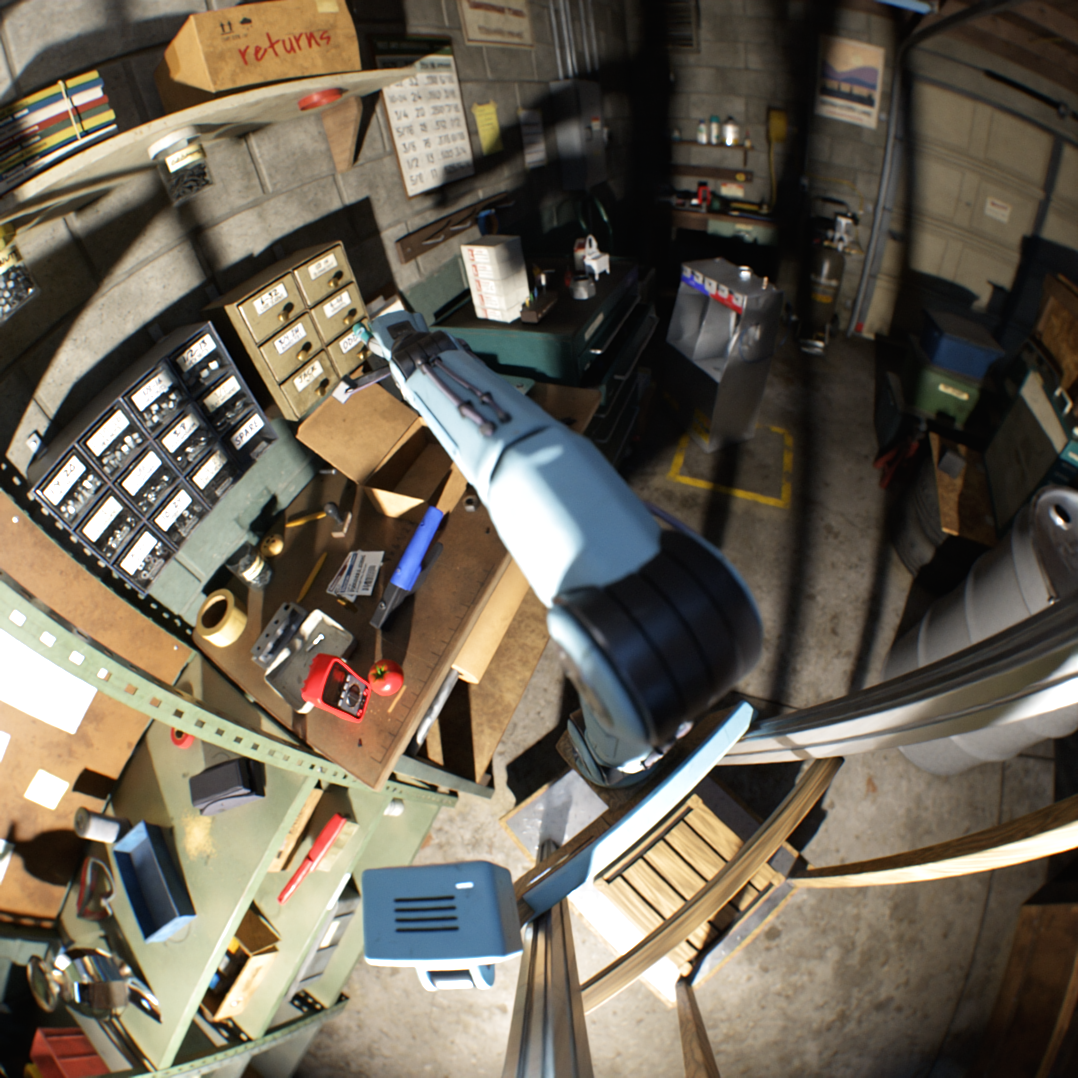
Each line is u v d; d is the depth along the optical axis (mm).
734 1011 679
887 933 706
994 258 1709
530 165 1446
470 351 469
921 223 1874
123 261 442
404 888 240
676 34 1526
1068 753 798
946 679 225
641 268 2513
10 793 304
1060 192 1026
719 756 548
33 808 344
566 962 327
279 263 704
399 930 214
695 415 2074
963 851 253
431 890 239
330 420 844
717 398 1841
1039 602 575
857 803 1025
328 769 640
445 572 790
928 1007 457
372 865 1000
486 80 1038
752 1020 643
